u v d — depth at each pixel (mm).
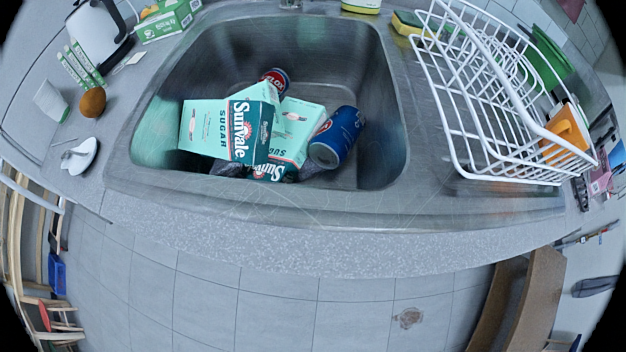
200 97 365
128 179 178
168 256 898
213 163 364
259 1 366
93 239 868
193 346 673
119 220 159
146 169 184
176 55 280
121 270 813
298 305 826
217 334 729
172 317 739
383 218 164
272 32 362
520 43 324
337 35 359
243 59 426
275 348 716
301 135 328
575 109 109
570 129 102
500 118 227
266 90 301
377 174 279
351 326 772
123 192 172
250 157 267
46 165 188
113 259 835
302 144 325
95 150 187
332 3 355
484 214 161
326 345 727
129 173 182
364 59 379
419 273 144
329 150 302
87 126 225
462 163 195
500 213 160
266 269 150
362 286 864
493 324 542
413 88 242
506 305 576
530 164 113
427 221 161
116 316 648
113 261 829
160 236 156
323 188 178
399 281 864
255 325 771
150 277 828
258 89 305
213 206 167
